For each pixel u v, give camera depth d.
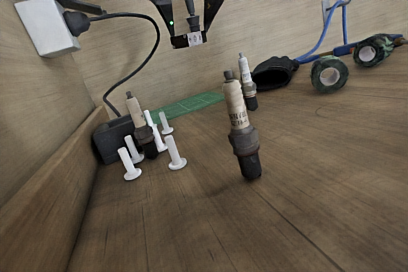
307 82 0.467
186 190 0.228
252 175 0.205
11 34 0.307
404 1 0.886
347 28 0.847
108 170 0.341
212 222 0.176
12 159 0.211
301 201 0.168
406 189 0.151
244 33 0.745
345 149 0.212
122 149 0.278
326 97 0.354
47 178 0.195
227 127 0.360
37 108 0.300
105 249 0.183
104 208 0.242
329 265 0.120
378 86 0.333
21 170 0.218
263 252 0.139
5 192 0.187
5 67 0.260
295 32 0.794
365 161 0.188
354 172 0.180
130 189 0.265
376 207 0.144
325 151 0.219
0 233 0.127
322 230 0.141
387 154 0.188
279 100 0.410
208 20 0.451
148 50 0.678
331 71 0.493
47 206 0.179
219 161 0.264
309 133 0.262
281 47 0.794
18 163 0.218
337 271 0.116
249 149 0.194
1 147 0.203
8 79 0.257
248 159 0.199
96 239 0.198
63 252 0.177
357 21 0.851
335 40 0.846
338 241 0.131
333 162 0.200
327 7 0.797
